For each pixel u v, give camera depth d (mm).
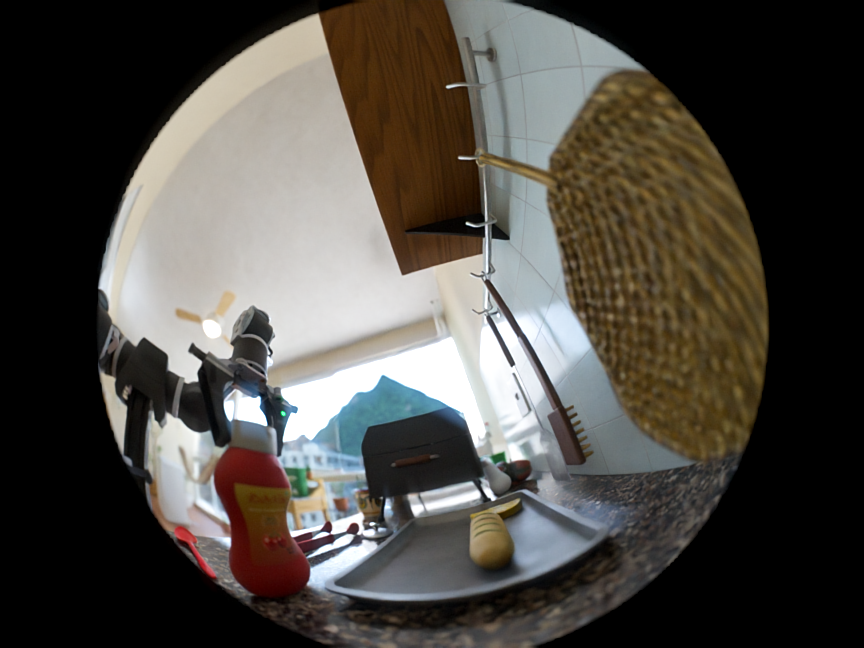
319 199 1098
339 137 808
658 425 67
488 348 775
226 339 1362
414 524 269
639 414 88
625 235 76
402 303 2093
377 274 1744
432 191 361
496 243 411
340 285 1718
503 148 225
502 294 479
